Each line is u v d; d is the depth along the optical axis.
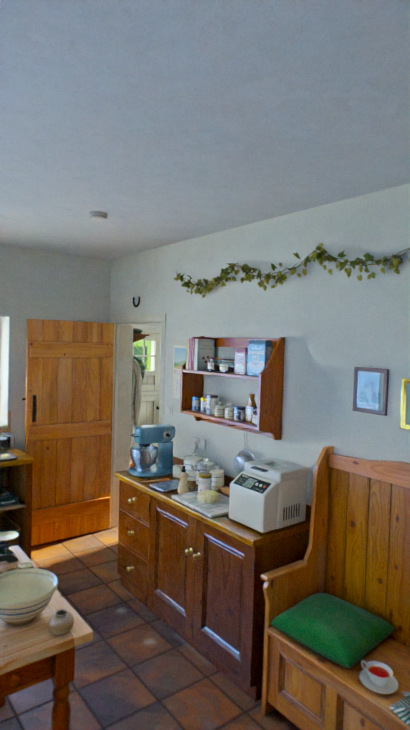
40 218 3.184
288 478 2.560
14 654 1.642
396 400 2.339
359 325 2.502
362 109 1.593
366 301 2.470
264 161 2.074
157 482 3.346
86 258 4.558
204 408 3.365
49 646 1.691
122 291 4.525
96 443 4.568
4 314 4.138
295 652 2.217
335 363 2.621
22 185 2.500
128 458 4.815
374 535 2.396
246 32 1.218
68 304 4.475
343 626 2.177
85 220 3.197
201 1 1.113
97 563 3.977
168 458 3.594
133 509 3.413
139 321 4.263
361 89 1.470
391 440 2.359
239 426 3.205
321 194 2.496
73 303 4.504
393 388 2.351
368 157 1.994
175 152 2.006
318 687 2.166
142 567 3.315
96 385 4.539
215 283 3.308
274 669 2.365
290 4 1.113
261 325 3.070
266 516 2.475
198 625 2.810
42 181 2.427
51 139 1.912
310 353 2.757
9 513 4.177
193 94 1.532
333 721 2.089
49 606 1.943
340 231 2.597
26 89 1.533
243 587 2.506
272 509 2.500
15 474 4.043
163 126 1.767
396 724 1.857
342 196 2.519
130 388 4.790
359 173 2.179
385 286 2.386
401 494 2.283
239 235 3.236
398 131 1.747
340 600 2.396
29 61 1.377
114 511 4.740
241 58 1.330
